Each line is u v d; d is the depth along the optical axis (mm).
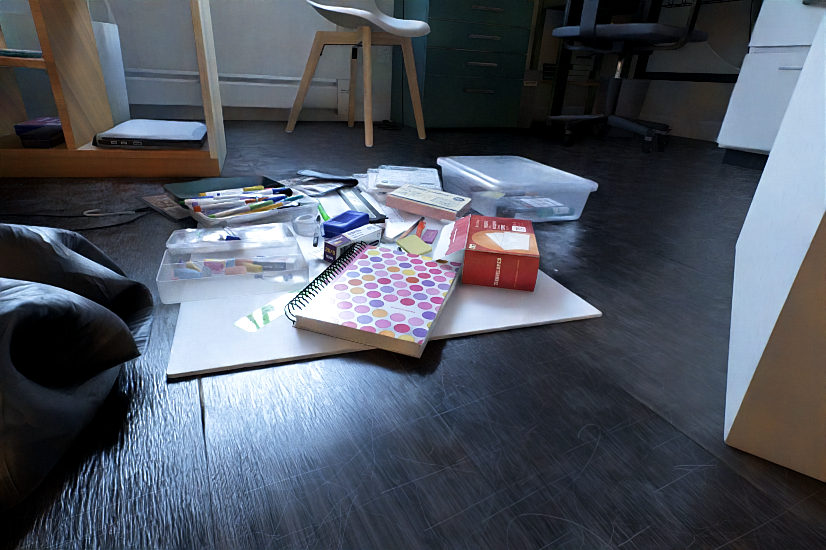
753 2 2250
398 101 2476
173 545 297
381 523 316
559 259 787
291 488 338
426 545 304
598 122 2067
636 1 2642
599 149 2016
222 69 2174
